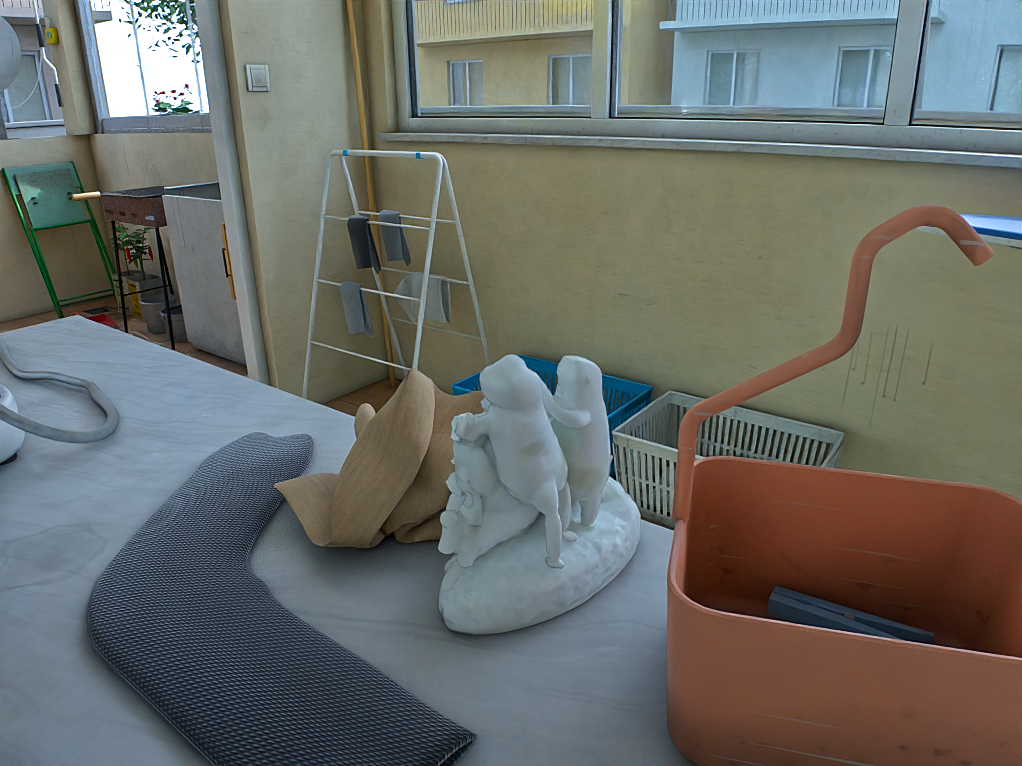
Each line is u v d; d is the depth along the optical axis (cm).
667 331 219.1
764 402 206.9
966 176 158.9
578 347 241.5
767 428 208.8
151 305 361.3
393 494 40.0
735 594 35.9
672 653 26.1
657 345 222.8
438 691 31.5
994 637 30.0
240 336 307.8
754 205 191.0
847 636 22.4
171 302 367.9
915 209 22.5
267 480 47.8
